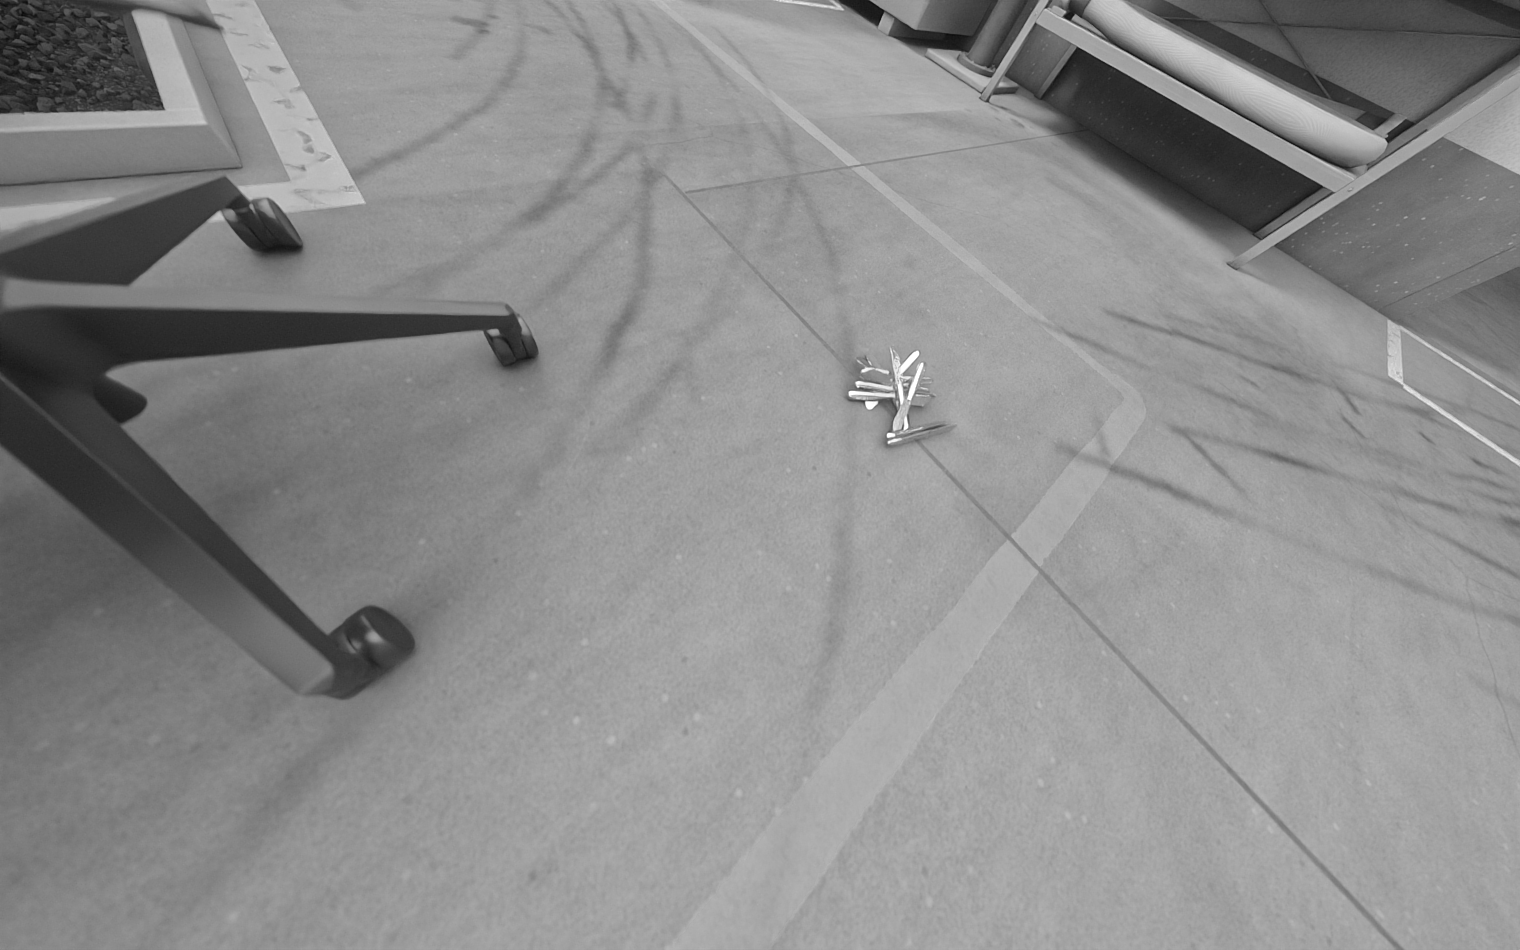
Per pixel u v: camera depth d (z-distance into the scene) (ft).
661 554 1.500
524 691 1.202
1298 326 4.292
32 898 0.839
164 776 0.961
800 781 1.253
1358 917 1.442
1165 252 4.465
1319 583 2.298
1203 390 3.104
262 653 0.832
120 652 1.046
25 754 0.929
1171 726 1.641
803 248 2.770
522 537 1.416
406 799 1.035
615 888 1.044
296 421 1.430
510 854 1.030
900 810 1.277
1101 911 1.269
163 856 0.904
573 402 1.736
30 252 0.925
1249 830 1.505
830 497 1.804
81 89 3.985
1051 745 1.489
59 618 1.050
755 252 2.612
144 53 2.377
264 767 1.005
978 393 2.428
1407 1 4.313
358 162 2.159
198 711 1.026
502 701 1.179
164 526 0.815
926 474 2.007
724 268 2.451
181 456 1.295
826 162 3.550
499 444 1.564
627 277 2.208
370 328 1.229
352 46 2.699
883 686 1.453
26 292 0.834
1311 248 5.439
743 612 1.466
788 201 3.046
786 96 4.112
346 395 1.519
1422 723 1.961
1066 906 1.254
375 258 1.869
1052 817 1.370
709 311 2.227
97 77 4.175
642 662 1.312
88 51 4.291
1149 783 1.504
